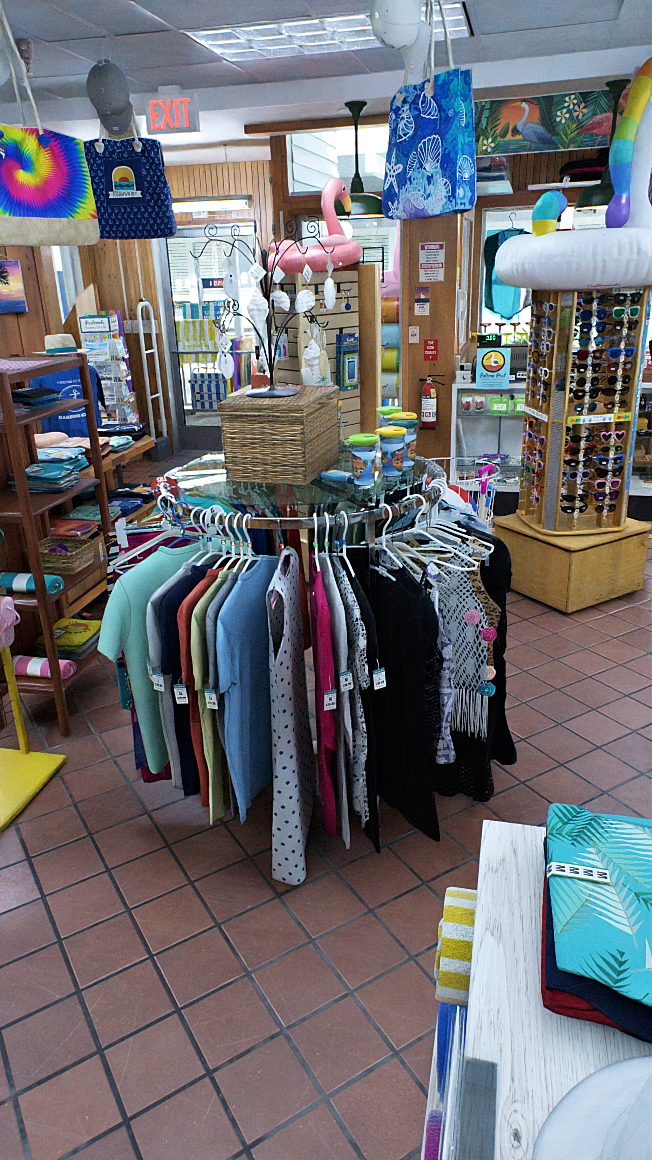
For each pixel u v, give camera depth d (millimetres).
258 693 2449
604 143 4462
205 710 2286
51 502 3148
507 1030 758
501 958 833
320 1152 1772
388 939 2296
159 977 2207
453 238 5583
